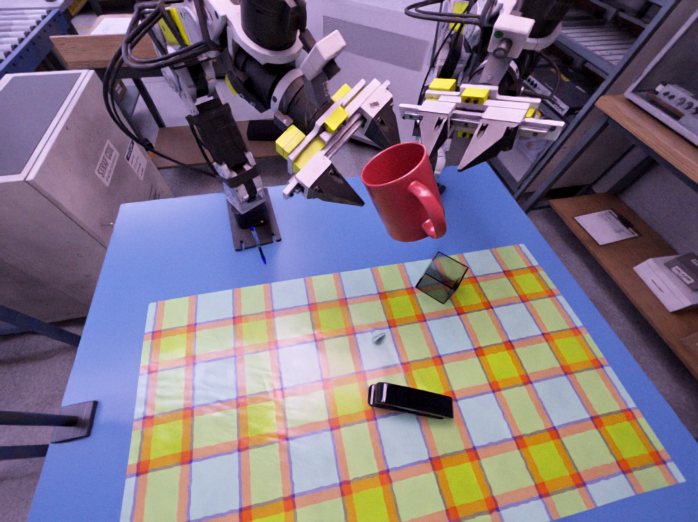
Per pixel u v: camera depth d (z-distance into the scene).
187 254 0.724
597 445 0.519
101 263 1.051
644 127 1.082
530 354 0.607
